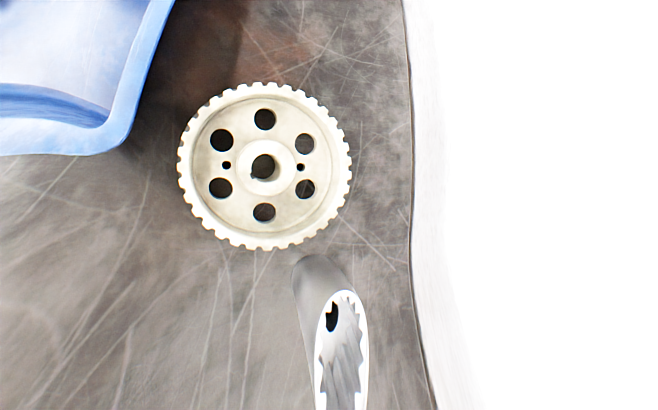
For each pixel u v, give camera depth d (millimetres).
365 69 218
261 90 156
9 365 93
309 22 222
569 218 115
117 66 149
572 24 135
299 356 110
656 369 103
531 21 174
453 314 159
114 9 166
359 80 212
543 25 161
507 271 135
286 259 127
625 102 105
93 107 129
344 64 214
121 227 109
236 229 116
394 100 213
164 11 132
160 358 98
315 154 160
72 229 104
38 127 83
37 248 101
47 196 107
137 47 117
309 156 158
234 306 109
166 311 102
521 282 129
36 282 98
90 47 146
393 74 225
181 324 102
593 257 110
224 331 105
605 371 111
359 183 170
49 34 137
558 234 118
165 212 120
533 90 156
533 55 165
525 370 130
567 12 141
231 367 103
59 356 94
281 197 139
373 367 117
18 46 127
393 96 214
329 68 208
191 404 98
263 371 105
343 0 245
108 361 96
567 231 116
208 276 111
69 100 124
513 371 134
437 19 296
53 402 92
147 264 106
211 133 147
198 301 106
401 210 166
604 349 110
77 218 106
